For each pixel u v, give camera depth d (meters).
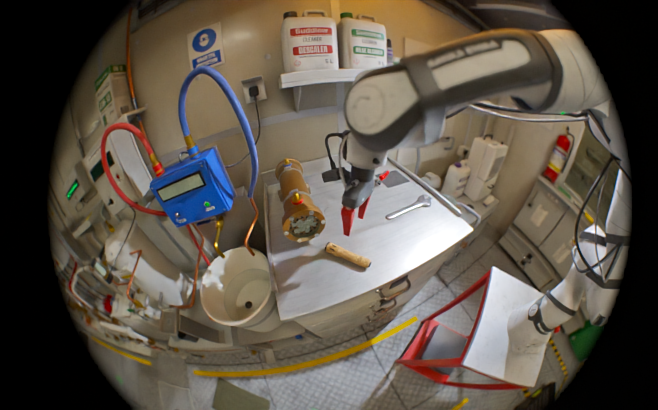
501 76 0.069
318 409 0.524
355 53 0.447
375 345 0.886
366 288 0.407
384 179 0.800
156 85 0.302
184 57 0.306
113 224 0.430
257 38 0.400
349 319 0.685
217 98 0.488
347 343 0.914
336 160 0.874
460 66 0.089
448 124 0.989
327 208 0.660
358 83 0.154
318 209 0.476
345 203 0.332
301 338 0.825
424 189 0.725
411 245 0.501
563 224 0.562
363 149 0.283
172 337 0.468
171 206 0.360
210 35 0.301
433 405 0.439
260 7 0.307
